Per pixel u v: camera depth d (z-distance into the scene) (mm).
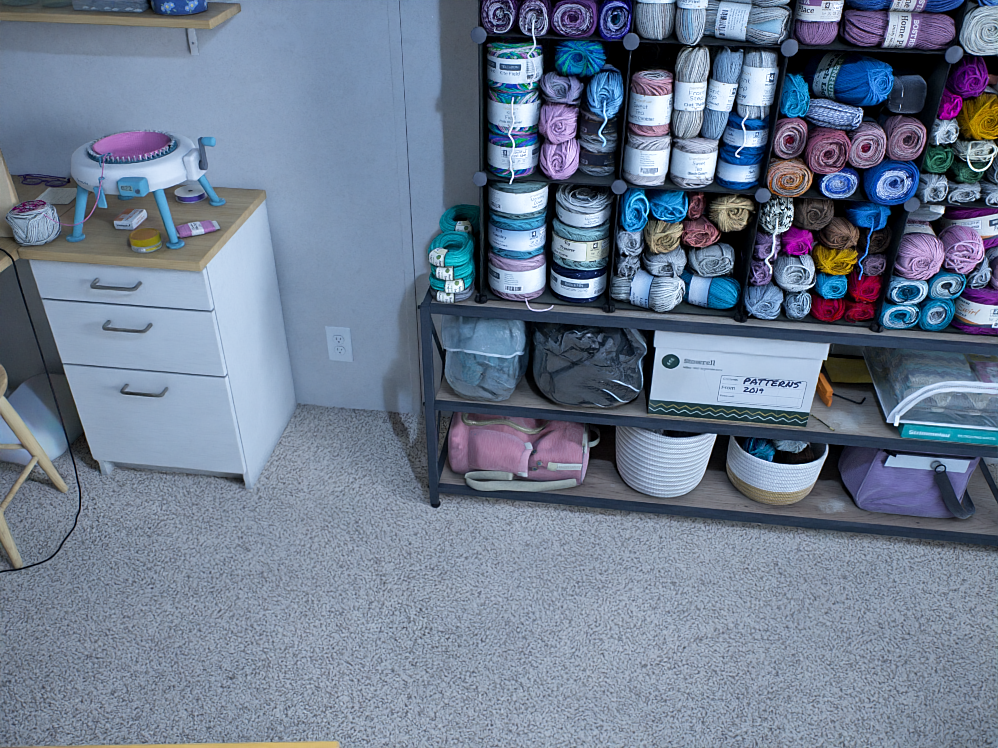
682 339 2093
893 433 2181
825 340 2020
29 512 2439
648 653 2067
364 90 2269
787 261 1985
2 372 2208
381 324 2659
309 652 2059
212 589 2221
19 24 2292
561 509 2467
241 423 2411
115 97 2369
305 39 2216
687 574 2276
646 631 2125
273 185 2451
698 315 2083
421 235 2476
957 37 1679
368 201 2440
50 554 2318
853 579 2263
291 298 2650
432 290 2130
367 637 2104
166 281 2144
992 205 1845
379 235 2494
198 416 2371
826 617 2164
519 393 2309
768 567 2294
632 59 2063
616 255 2075
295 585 2230
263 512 2454
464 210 2293
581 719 1926
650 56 1887
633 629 2124
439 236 2156
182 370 2291
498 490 2417
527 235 2028
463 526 2415
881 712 1940
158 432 2422
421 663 2035
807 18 1694
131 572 2261
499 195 1985
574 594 2218
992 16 1644
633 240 1998
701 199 1964
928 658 2064
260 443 2561
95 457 2508
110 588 2216
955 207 1976
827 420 2222
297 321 2693
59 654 2053
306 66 2254
